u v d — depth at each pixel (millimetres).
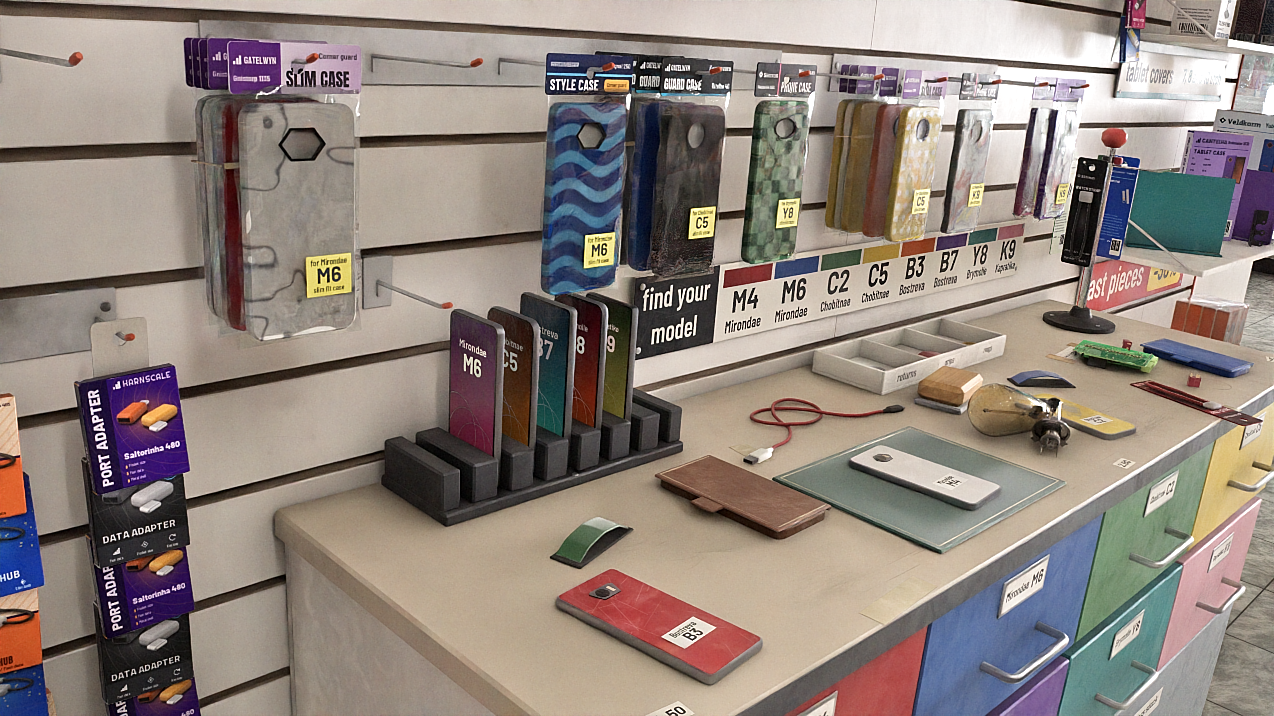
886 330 1620
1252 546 3009
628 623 795
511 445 1001
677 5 1137
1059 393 1439
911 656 925
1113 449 1246
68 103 747
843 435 1229
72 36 737
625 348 1077
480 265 1045
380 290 967
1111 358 1561
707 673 740
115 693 822
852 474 1110
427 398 1043
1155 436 1300
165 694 862
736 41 1235
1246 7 2114
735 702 724
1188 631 1634
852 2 1347
